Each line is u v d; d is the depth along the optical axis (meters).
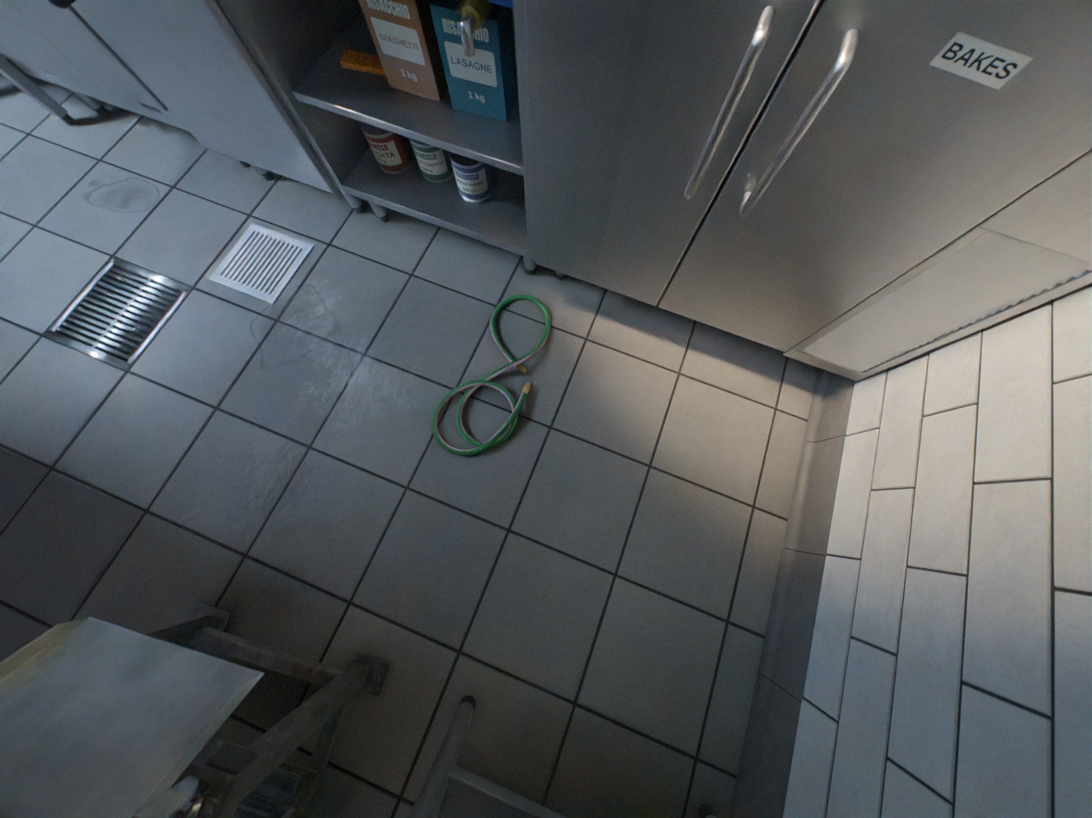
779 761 0.794
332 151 1.014
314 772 0.773
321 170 1.034
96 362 1.096
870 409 0.917
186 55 0.821
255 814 0.677
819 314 0.814
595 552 0.987
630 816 0.833
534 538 0.993
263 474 1.019
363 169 1.101
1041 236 0.532
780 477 1.058
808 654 0.826
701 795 0.847
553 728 0.875
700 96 0.527
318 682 0.822
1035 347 0.614
